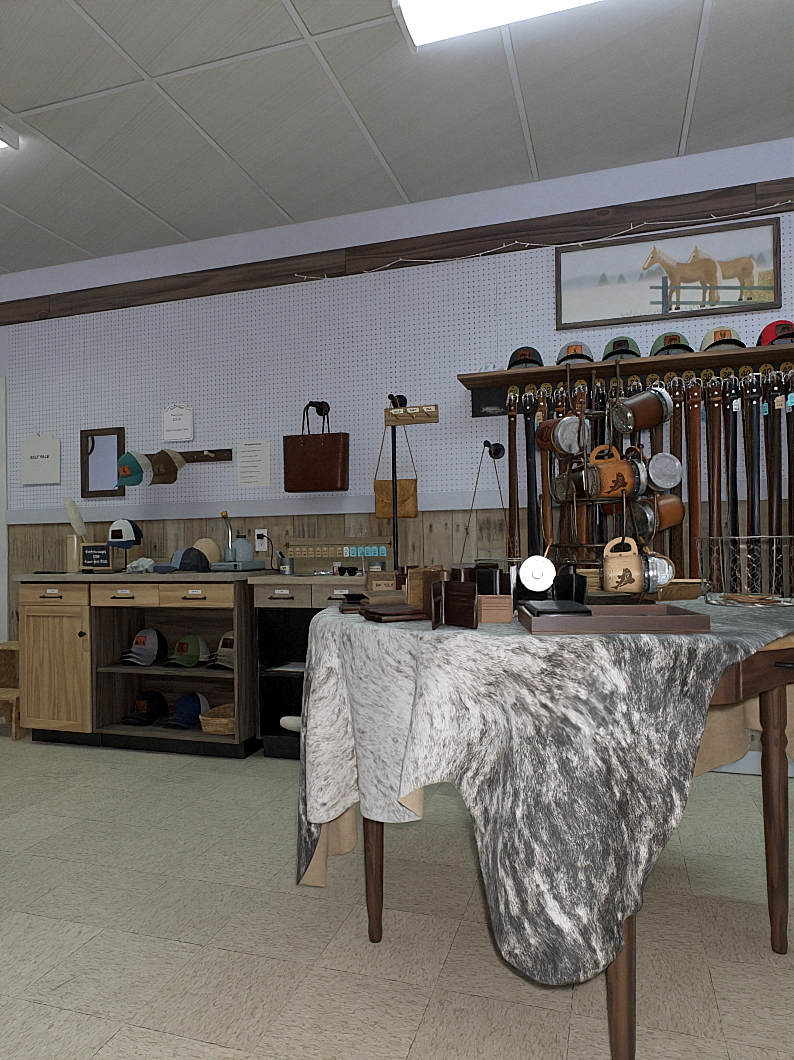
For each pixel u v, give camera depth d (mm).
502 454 3372
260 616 3390
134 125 2839
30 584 3691
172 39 2362
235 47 2405
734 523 2933
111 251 4036
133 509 4007
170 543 3951
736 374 3047
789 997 1560
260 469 3776
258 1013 1539
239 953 1767
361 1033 1470
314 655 1681
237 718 3326
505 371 3123
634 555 1595
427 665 1272
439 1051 1414
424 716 1254
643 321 3172
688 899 1992
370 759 1413
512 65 2518
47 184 3284
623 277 3205
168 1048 1436
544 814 1160
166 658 3548
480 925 1876
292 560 3558
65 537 4179
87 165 3151
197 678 3857
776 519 2851
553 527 3303
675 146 3061
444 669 1251
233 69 2517
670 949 1751
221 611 3814
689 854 2276
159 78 2554
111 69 2505
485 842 1276
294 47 2411
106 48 2399
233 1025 1502
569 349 3095
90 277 4136
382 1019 1512
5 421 4312
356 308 3616
